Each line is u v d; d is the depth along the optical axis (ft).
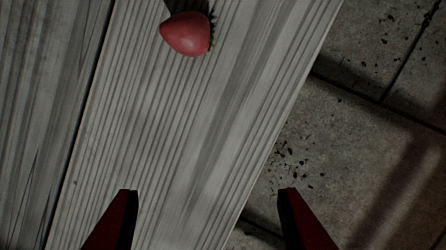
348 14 3.452
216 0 0.831
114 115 0.954
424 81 3.485
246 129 0.899
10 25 0.939
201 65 0.877
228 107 0.893
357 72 3.574
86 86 0.951
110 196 1.023
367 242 4.026
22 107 0.998
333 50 3.544
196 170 0.953
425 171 3.714
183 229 1.008
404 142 3.676
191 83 0.893
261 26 0.828
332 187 3.932
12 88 0.988
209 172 0.948
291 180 3.994
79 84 0.949
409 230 3.906
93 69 0.943
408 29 3.394
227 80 0.875
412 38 3.407
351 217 3.983
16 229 1.116
